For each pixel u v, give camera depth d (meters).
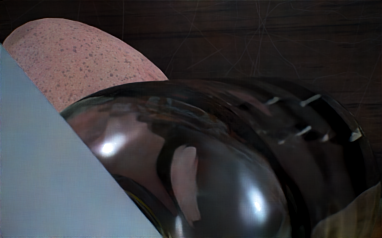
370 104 0.338
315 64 0.334
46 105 0.060
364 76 0.334
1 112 0.055
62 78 0.294
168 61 0.340
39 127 0.058
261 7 0.327
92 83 0.295
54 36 0.301
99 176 0.059
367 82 0.335
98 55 0.300
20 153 0.054
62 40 0.300
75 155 0.059
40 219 0.051
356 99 0.338
